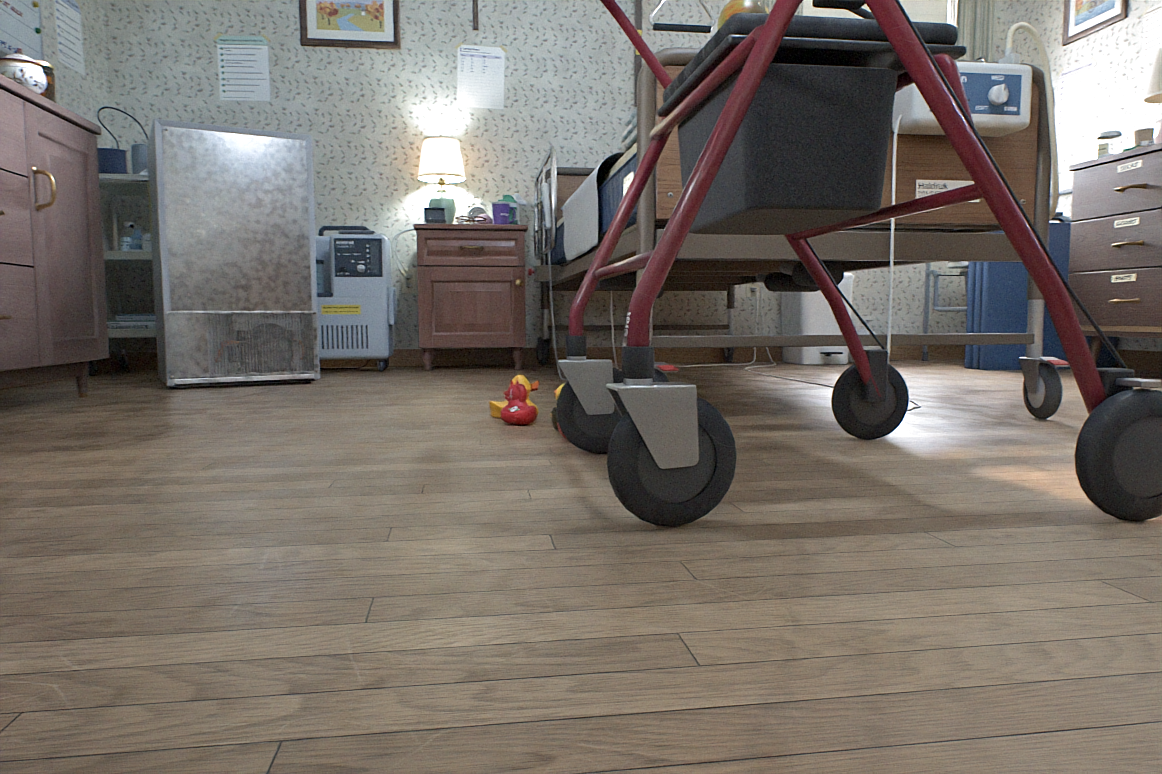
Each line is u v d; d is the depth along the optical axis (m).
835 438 1.529
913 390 2.487
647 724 0.462
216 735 0.452
